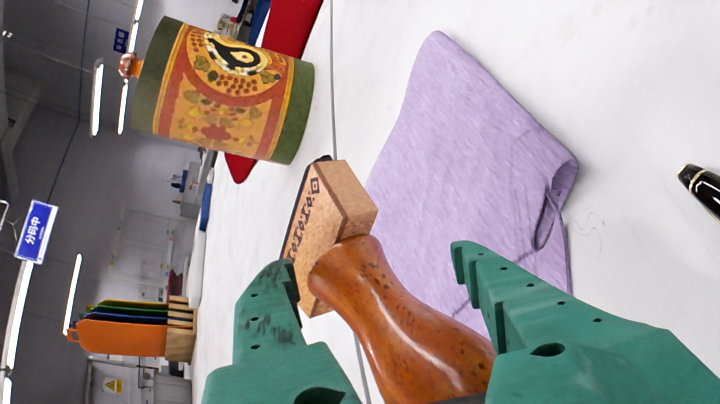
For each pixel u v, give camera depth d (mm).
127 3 5047
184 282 2709
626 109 160
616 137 159
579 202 160
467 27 266
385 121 311
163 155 6206
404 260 218
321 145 413
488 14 253
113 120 5736
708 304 112
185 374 1217
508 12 238
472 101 210
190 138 411
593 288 141
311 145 441
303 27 631
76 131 5183
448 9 293
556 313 75
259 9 4301
